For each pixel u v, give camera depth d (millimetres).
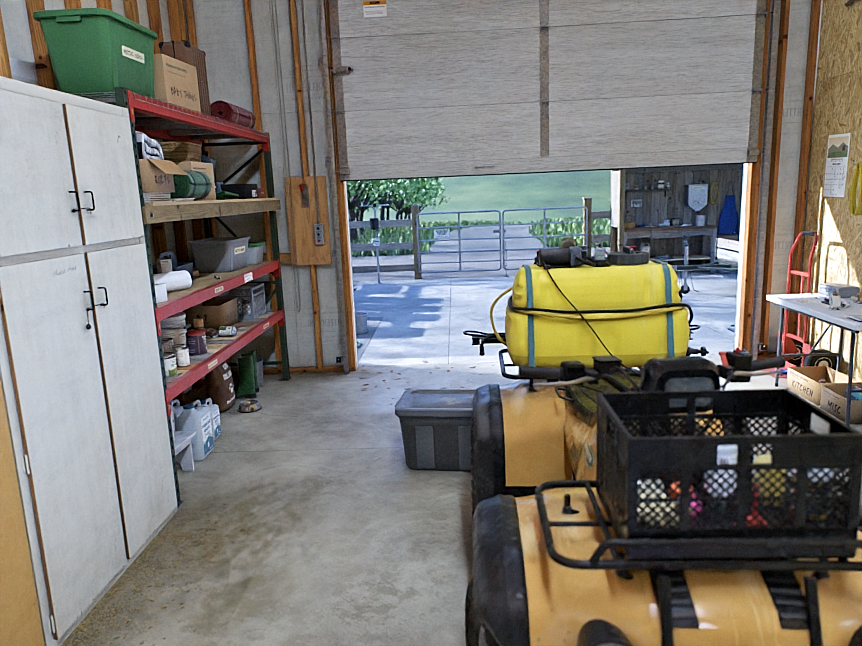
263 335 6496
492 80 5818
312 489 3873
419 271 12925
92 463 2820
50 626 2539
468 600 1991
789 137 5945
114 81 3542
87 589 2759
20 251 2403
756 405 1712
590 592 1533
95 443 2847
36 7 3813
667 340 2840
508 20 5718
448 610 2707
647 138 5862
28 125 2475
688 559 1539
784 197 6047
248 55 5990
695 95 5777
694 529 1438
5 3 3644
